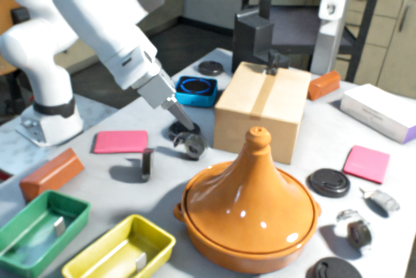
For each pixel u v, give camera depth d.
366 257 0.899
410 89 2.816
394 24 2.680
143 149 1.163
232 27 4.027
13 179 1.060
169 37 3.992
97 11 0.678
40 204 0.943
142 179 1.075
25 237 0.904
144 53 0.692
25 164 1.278
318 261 0.857
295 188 0.944
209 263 0.867
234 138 1.154
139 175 1.088
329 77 1.472
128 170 1.103
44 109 1.299
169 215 0.974
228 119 1.126
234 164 0.859
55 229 0.836
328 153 1.200
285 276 0.849
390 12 2.660
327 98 1.468
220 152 1.184
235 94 1.174
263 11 2.066
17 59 1.137
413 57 2.714
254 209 0.832
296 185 0.969
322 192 1.046
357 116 1.351
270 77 1.265
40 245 0.888
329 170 1.100
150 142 1.211
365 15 2.107
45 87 1.257
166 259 0.856
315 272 0.834
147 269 0.791
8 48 1.122
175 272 0.846
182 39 3.965
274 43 2.211
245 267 0.835
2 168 1.259
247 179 0.832
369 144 1.245
